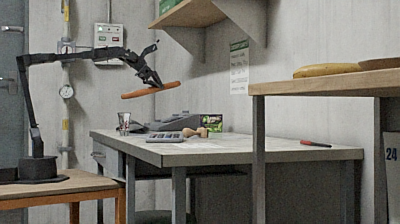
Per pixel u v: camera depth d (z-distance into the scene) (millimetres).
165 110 2824
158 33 2980
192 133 1510
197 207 2292
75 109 2901
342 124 1246
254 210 982
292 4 1483
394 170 842
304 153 1114
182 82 2520
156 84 1842
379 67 741
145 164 1564
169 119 2108
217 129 1873
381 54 1111
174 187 1026
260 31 1632
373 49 1136
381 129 1074
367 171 1155
